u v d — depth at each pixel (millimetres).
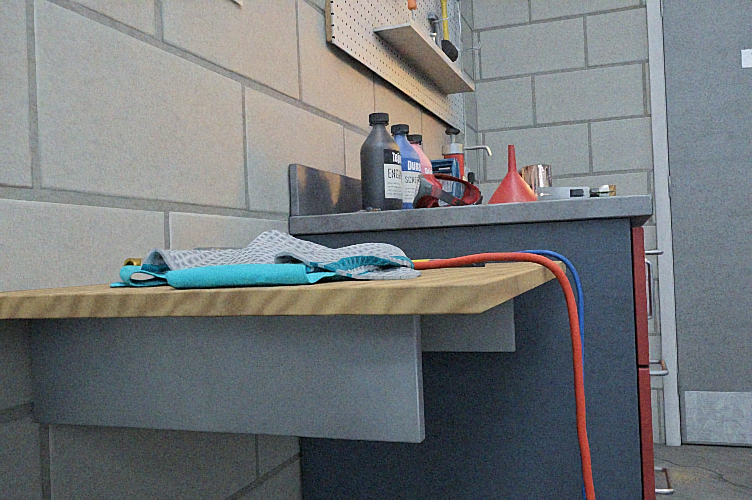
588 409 1142
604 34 2936
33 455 735
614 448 1129
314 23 1471
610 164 2931
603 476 1135
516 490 1182
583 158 2967
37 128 760
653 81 2860
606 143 2936
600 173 2946
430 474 1231
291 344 633
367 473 1271
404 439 598
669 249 2846
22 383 725
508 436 1186
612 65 2928
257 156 1216
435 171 1809
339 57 1597
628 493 1122
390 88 1947
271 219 1258
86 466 805
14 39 734
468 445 1209
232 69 1148
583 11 2964
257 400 645
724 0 2786
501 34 3080
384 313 477
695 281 2826
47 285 762
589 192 1195
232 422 653
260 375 643
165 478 940
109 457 841
